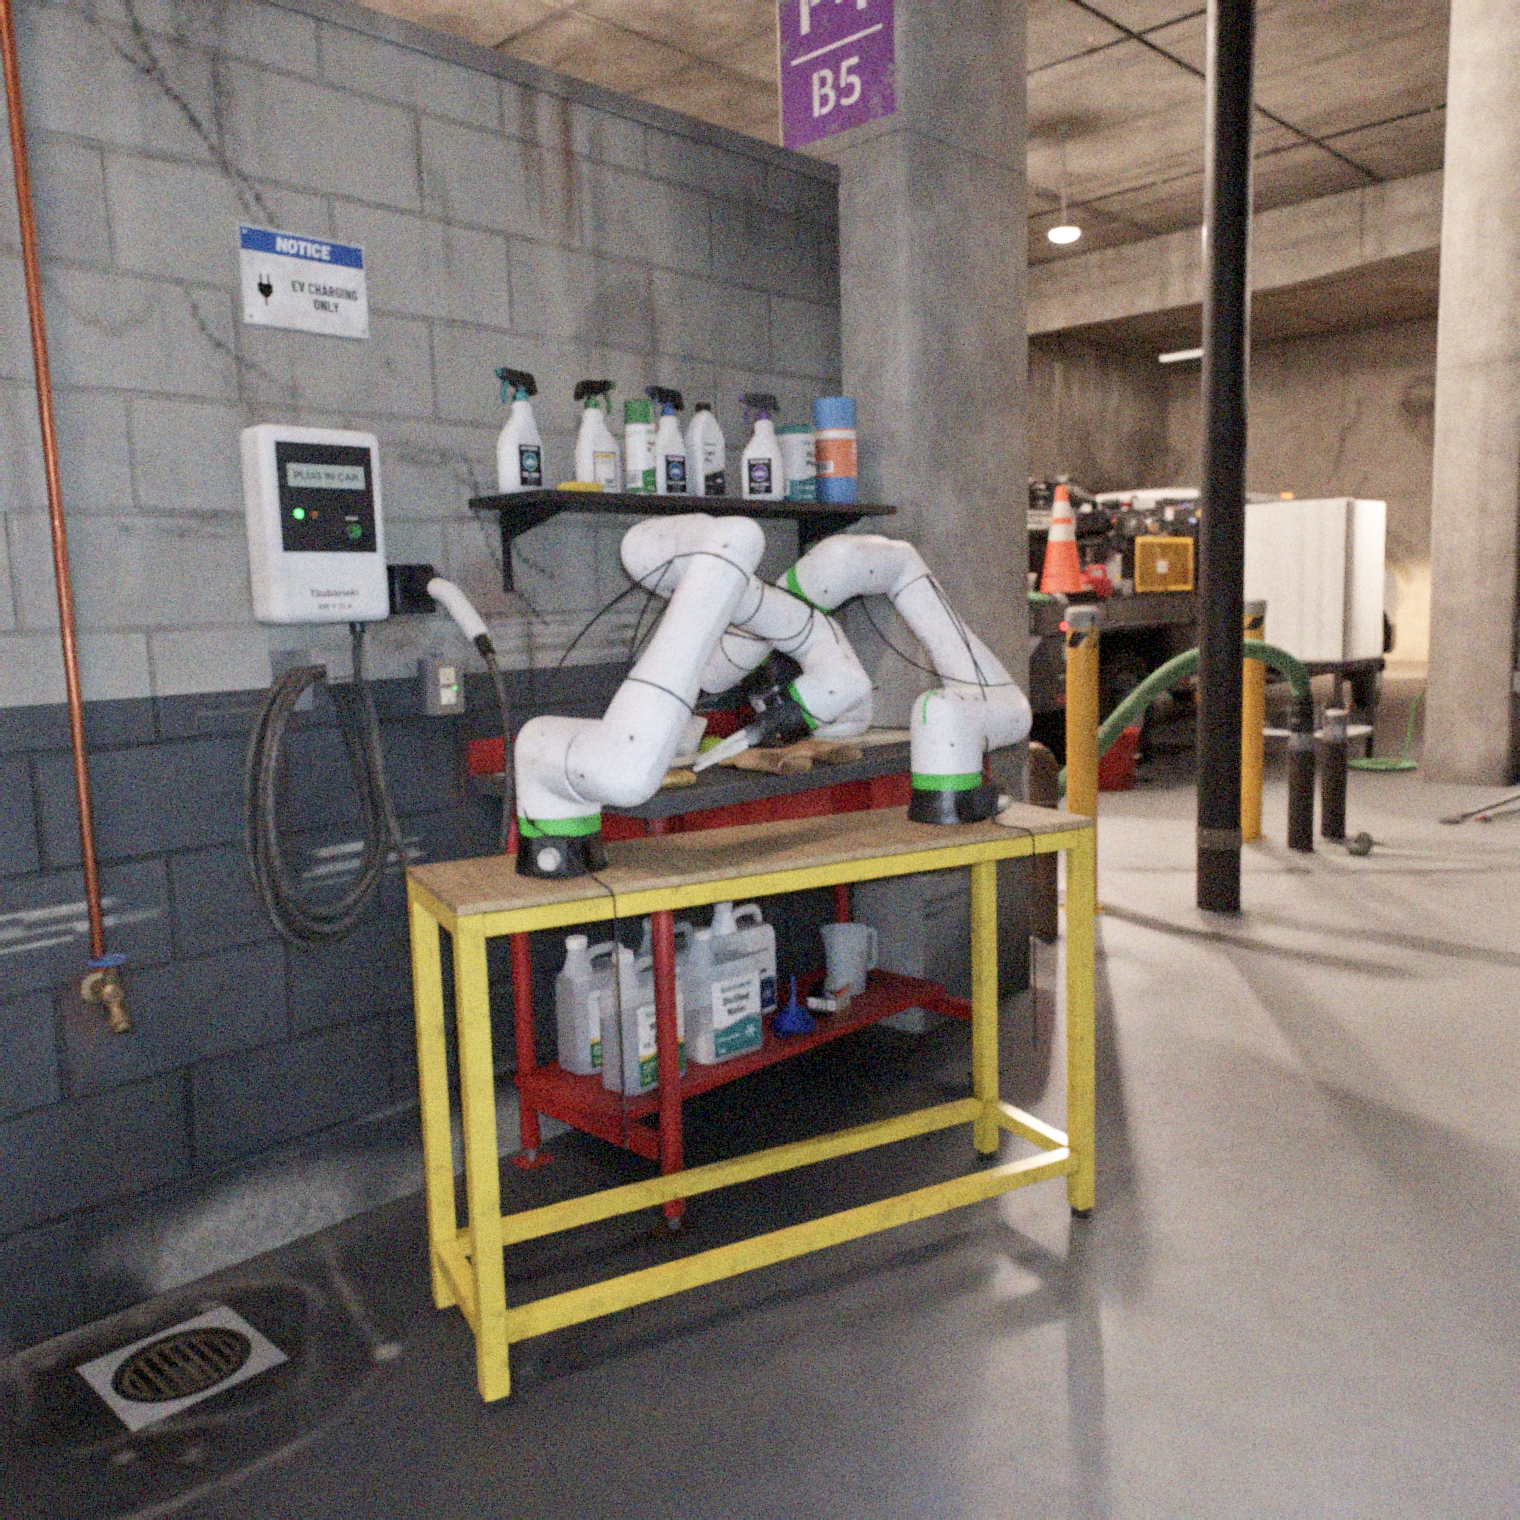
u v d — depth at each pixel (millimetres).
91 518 2201
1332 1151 2813
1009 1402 1979
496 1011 2862
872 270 3454
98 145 2175
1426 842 6044
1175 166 12581
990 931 2752
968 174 3542
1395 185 13250
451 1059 2786
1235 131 4480
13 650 2128
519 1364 2116
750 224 3275
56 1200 2230
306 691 2488
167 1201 2366
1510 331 7254
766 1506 1771
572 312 2894
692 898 2073
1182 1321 2183
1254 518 8479
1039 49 9757
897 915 3635
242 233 2351
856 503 3376
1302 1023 3628
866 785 2877
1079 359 19119
